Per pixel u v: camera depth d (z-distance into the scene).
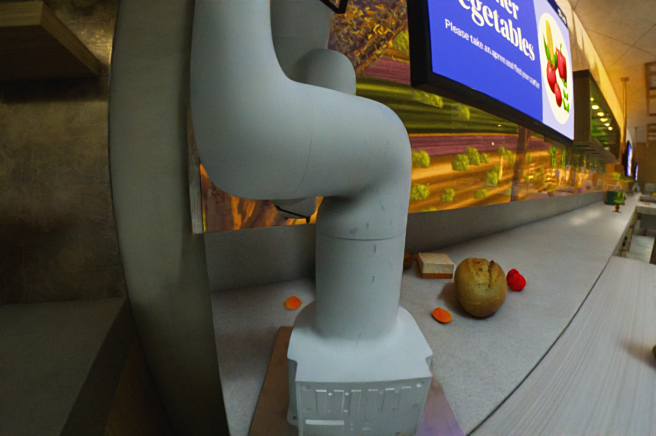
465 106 0.710
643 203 2.006
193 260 0.465
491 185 0.833
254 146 0.122
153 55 0.374
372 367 0.176
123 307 0.374
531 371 0.234
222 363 0.273
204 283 0.481
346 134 0.150
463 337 0.317
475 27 0.306
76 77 0.309
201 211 0.429
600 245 0.660
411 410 0.168
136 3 0.337
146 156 0.401
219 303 0.418
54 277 0.334
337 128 0.146
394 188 0.185
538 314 0.343
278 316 0.390
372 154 0.166
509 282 0.439
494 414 0.186
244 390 0.235
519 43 0.374
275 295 0.460
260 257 0.492
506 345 0.285
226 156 0.124
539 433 0.152
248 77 0.113
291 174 0.140
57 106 0.304
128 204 0.397
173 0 0.366
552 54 0.463
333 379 0.165
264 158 0.127
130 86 0.366
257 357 0.291
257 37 0.113
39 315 0.288
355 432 0.173
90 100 0.330
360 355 0.191
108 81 0.338
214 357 0.508
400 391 0.164
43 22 0.166
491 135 0.797
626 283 0.383
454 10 0.282
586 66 1.487
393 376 0.165
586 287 0.401
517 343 0.284
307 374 0.170
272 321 0.375
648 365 0.179
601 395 0.167
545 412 0.172
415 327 0.226
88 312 0.329
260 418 0.193
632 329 0.247
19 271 0.300
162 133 0.408
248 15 0.108
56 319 0.291
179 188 0.437
